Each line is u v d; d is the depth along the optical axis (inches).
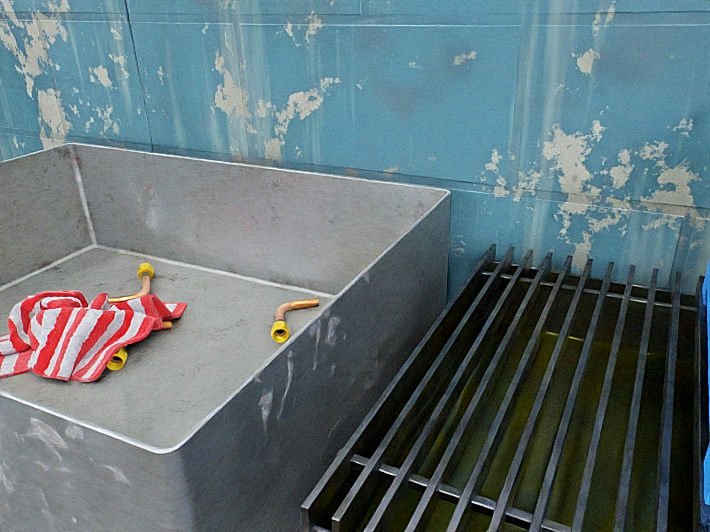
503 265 28.33
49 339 30.55
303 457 20.83
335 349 21.63
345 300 21.67
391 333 26.51
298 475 20.73
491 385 20.94
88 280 40.33
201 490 15.81
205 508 16.12
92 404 28.57
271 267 38.54
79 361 30.81
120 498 16.19
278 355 18.12
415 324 29.28
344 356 22.44
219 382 29.76
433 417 18.79
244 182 36.71
